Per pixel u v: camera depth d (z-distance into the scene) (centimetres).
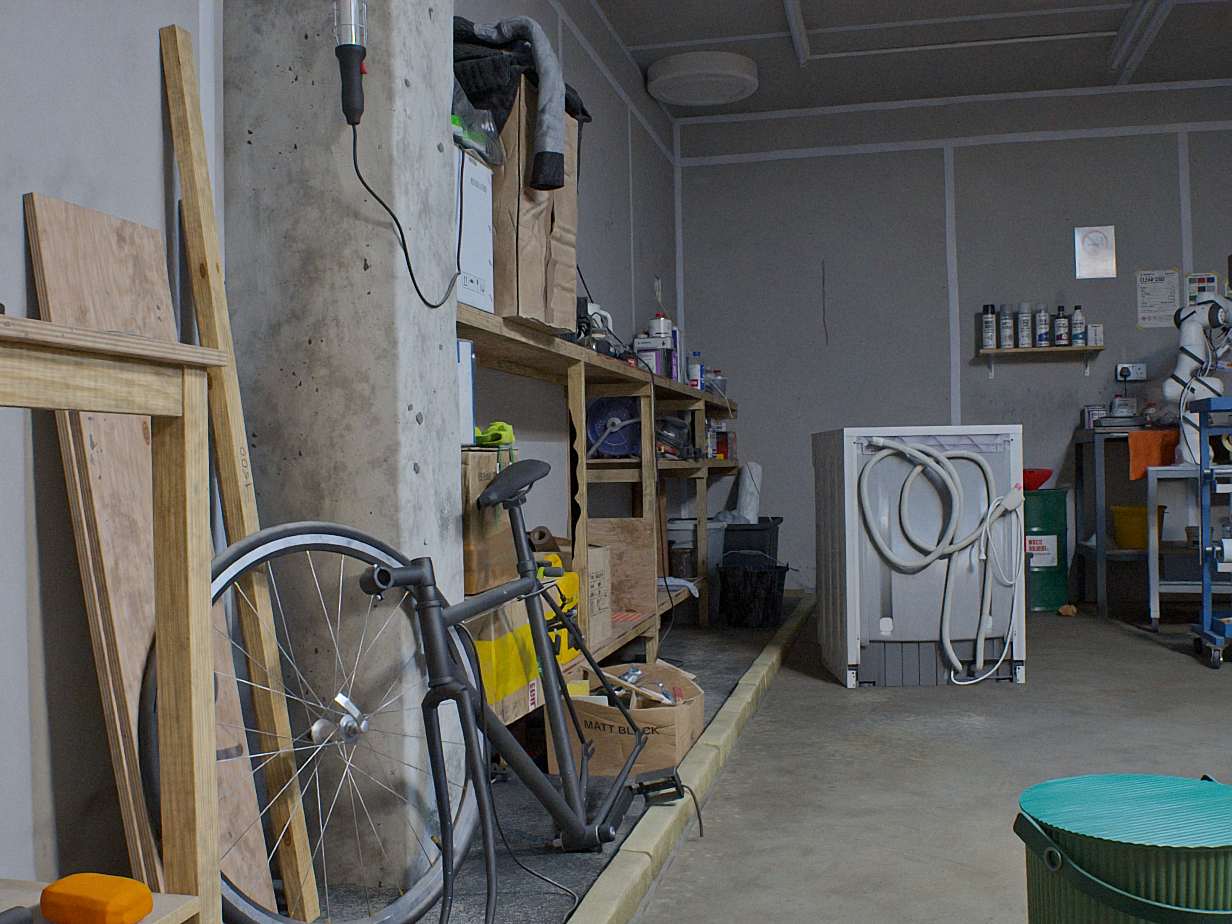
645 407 438.6
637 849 218.1
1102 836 133.5
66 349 112.3
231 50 218.6
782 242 668.8
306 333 215.3
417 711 216.1
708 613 556.7
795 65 593.3
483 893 209.0
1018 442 406.7
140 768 163.9
